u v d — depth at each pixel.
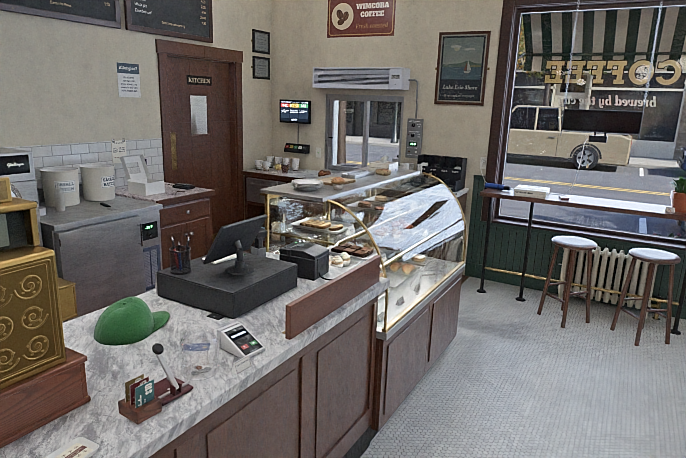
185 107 4.959
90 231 3.349
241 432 1.615
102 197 3.898
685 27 4.736
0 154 2.878
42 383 1.229
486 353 3.606
